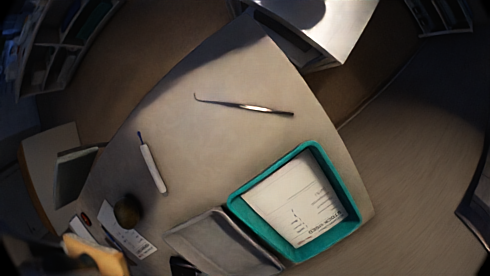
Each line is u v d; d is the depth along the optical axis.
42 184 0.560
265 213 0.365
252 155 0.349
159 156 0.356
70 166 0.373
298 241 0.382
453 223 0.121
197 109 0.334
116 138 0.353
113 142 0.355
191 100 0.331
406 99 0.653
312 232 0.375
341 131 0.956
